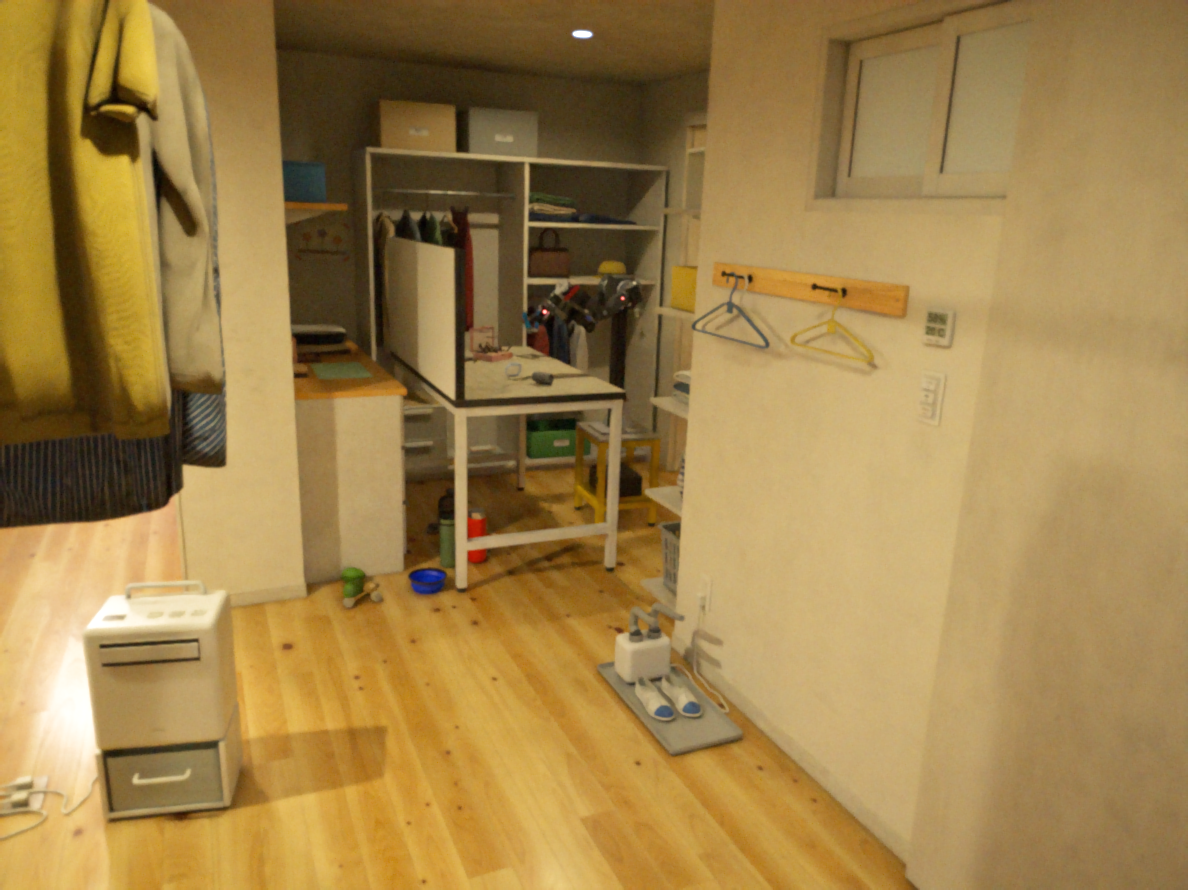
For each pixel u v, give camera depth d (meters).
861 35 2.163
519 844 2.191
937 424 1.974
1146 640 1.522
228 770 2.256
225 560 3.358
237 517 3.337
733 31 2.594
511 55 4.525
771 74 2.443
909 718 2.134
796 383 2.443
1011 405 1.741
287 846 2.154
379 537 3.714
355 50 4.554
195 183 1.187
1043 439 1.680
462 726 2.680
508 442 5.441
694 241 5.102
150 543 3.999
